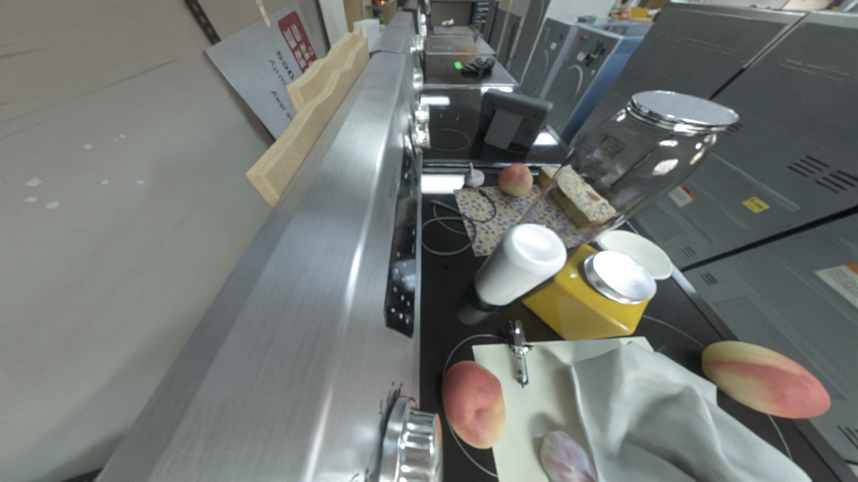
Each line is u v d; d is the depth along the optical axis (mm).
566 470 200
